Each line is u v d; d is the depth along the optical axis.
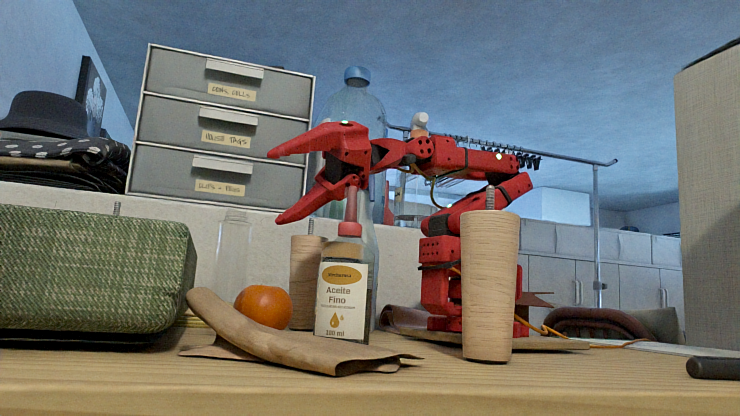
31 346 0.314
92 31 2.301
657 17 1.915
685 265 0.926
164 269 0.310
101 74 2.645
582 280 2.741
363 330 0.432
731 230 0.848
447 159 0.547
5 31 1.506
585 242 2.811
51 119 1.214
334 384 0.246
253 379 0.245
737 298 0.825
